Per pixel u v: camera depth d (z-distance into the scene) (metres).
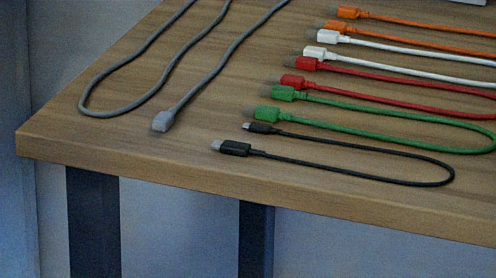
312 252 2.028
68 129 1.316
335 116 1.348
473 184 1.233
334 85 1.410
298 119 1.328
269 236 1.939
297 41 1.507
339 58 1.455
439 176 1.245
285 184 1.233
